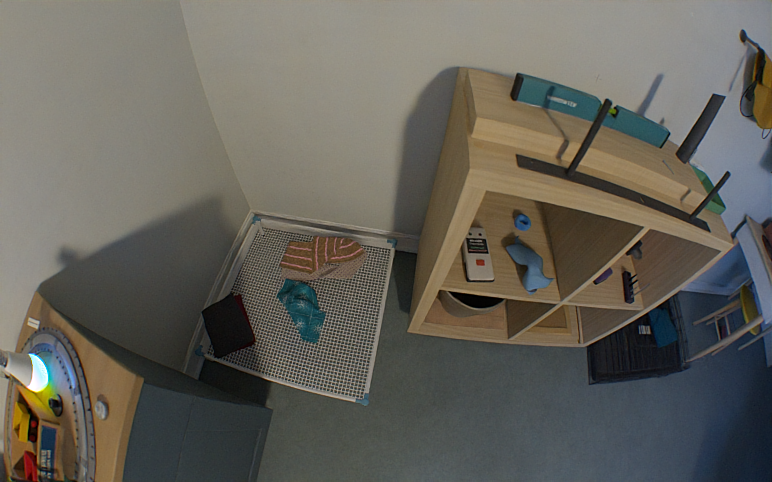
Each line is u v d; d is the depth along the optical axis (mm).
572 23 458
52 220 329
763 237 509
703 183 436
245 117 857
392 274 1226
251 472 589
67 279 378
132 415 225
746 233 599
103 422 194
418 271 965
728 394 664
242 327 906
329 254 1087
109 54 372
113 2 306
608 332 786
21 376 133
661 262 584
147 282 670
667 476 531
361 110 789
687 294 1149
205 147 866
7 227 204
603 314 829
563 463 730
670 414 743
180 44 593
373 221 1202
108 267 514
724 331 893
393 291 1179
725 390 692
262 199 1207
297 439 814
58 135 308
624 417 800
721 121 427
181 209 801
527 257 656
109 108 434
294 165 1011
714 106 279
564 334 928
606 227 505
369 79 705
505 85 468
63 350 225
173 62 596
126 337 572
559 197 378
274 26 598
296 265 1075
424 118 777
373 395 930
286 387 925
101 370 236
